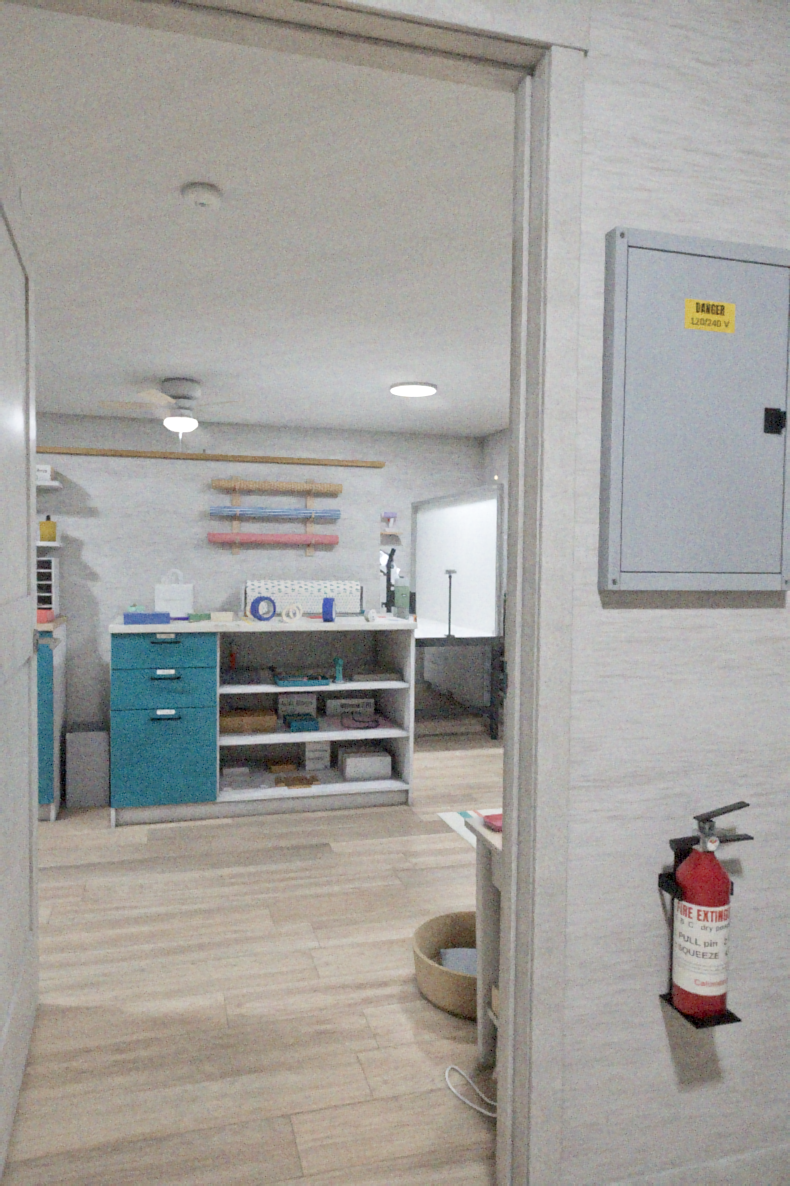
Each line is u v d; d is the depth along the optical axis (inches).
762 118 56.34
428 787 168.36
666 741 56.43
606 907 55.73
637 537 53.64
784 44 56.56
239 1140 65.45
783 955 59.90
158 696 141.21
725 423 55.08
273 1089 71.80
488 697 245.16
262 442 294.18
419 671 314.03
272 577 172.55
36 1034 79.67
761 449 55.94
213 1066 74.95
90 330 174.16
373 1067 75.09
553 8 51.25
